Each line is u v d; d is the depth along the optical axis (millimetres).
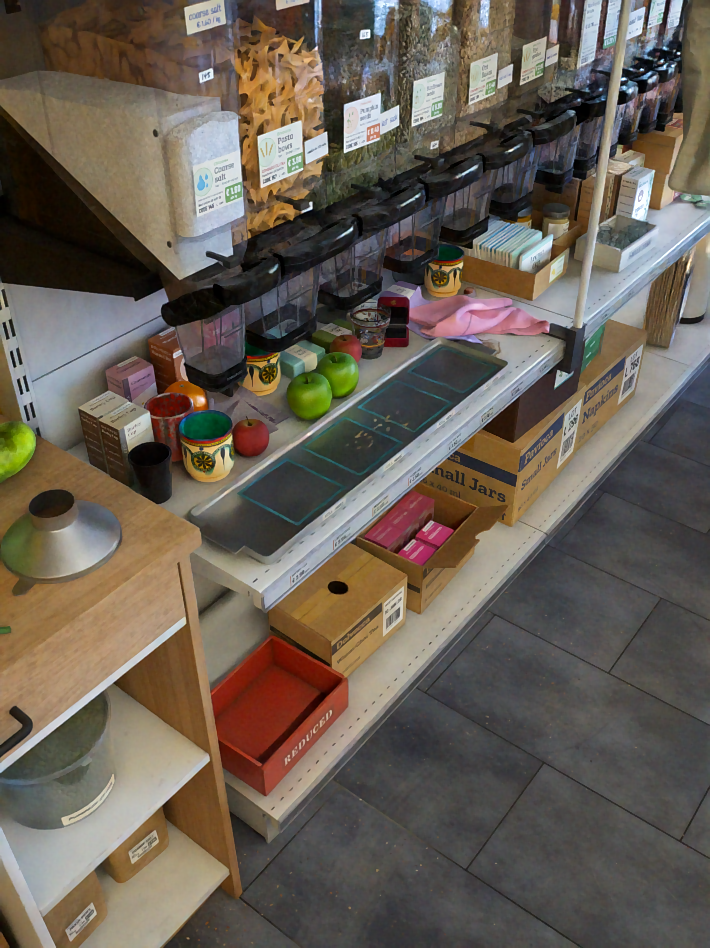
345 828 1781
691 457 2737
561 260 2061
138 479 1419
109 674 1120
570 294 2026
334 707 1809
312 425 1595
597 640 2165
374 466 1524
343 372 1648
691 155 1696
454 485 2349
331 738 1806
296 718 1834
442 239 1572
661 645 2151
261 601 1311
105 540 1081
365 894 1673
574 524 2497
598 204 1686
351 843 1755
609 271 2120
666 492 2605
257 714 1842
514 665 2106
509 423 2153
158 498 1443
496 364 1779
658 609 2244
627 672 2087
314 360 1760
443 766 1892
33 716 1037
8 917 1291
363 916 1640
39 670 1016
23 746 1048
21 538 1065
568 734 1954
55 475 1204
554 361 1860
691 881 1687
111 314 1542
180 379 1618
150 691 1418
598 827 1779
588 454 2548
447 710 2006
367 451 1557
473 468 2278
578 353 1889
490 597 2121
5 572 1058
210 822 1541
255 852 1740
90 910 1464
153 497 1439
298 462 1532
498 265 2004
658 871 1704
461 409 1664
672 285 2924
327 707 1781
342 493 1468
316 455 1548
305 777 1735
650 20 1812
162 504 1452
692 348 3013
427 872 1707
